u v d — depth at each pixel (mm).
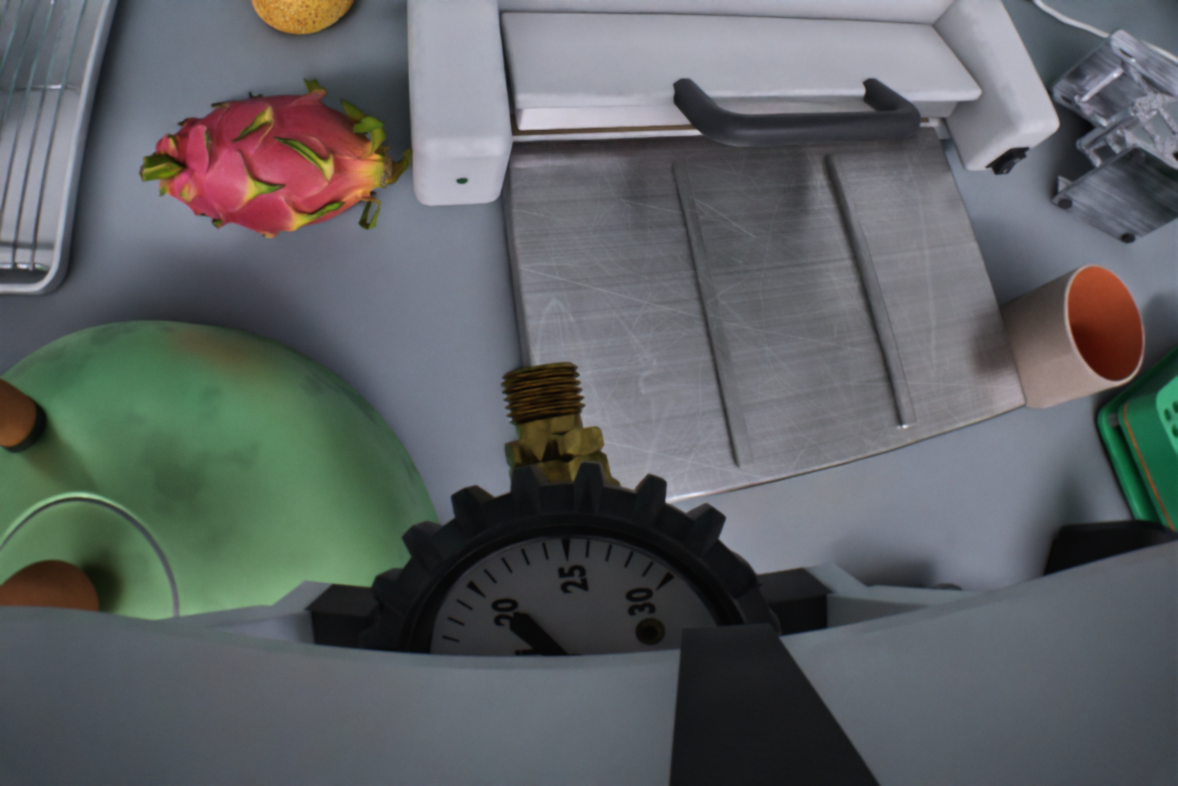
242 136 312
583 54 373
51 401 204
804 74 394
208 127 318
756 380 352
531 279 354
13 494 175
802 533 347
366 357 348
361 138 349
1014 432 400
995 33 430
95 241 339
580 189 384
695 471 322
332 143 334
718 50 396
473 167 323
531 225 368
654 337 352
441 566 75
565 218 374
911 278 401
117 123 375
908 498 367
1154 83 501
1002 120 410
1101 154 546
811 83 389
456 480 328
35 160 346
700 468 324
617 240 374
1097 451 404
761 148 423
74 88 352
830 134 338
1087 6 654
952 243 420
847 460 339
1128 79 511
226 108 325
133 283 334
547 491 80
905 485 371
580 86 355
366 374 344
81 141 349
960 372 377
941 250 416
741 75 383
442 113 314
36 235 302
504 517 78
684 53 388
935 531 359
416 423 338
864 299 388
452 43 333
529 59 363
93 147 364
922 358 377
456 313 370
